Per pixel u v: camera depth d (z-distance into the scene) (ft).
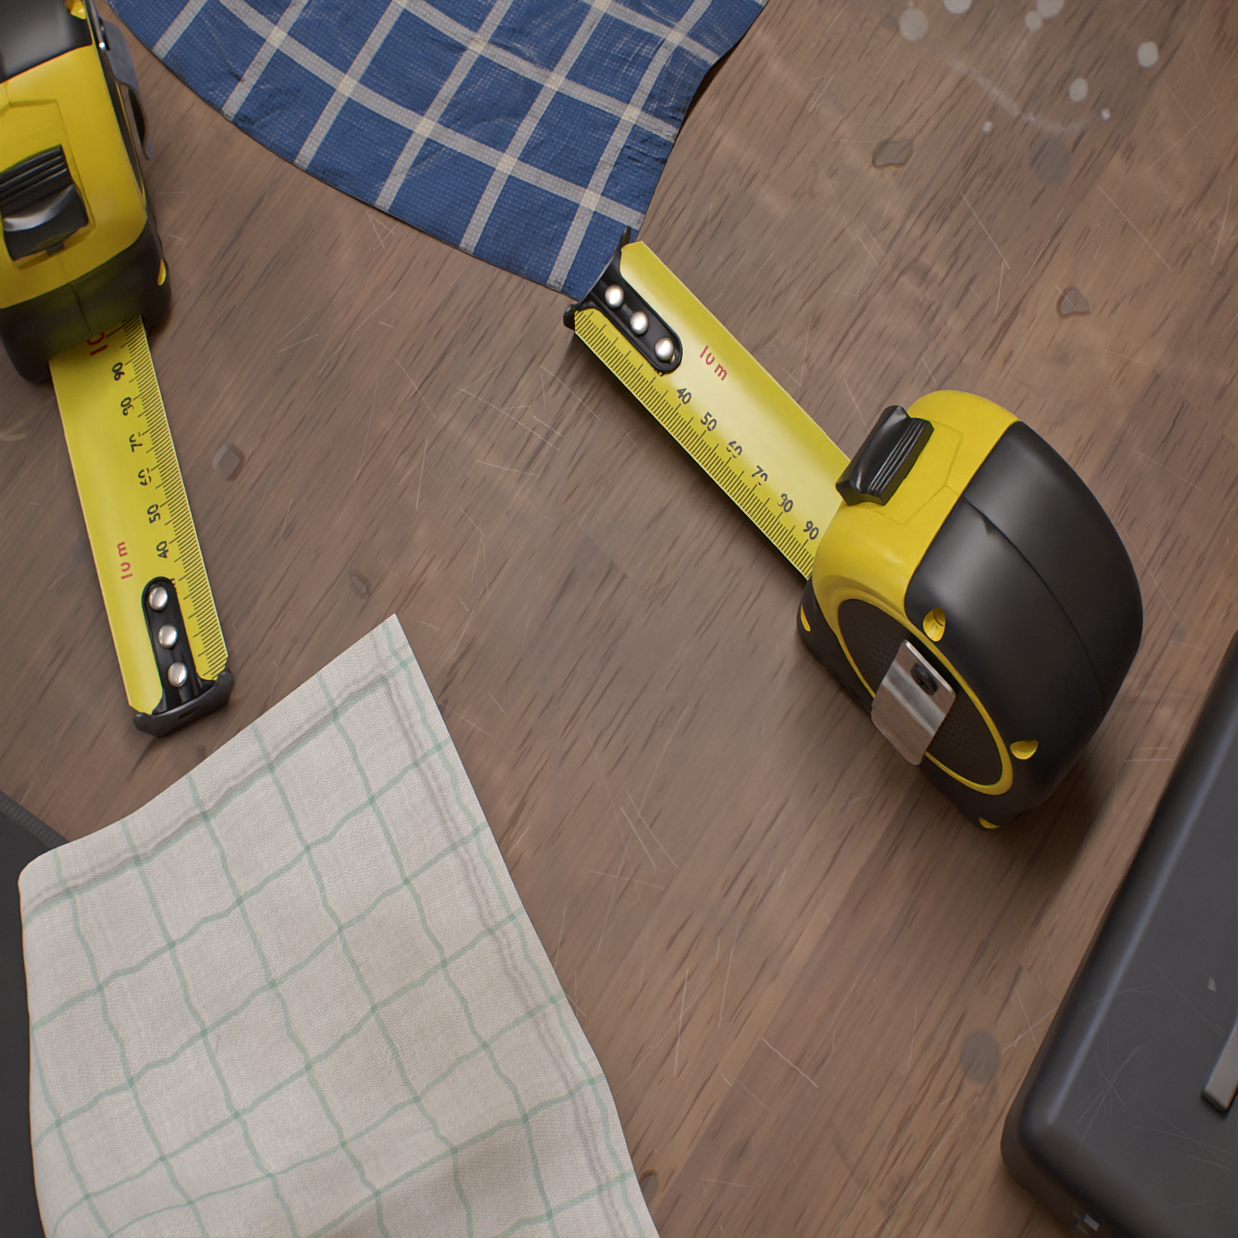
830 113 2.202
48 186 1.928
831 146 2.192
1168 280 2.149
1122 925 1.820
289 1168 1.862
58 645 2.064
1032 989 1.965
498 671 2.051
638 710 2.040
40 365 2.099
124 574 2.048
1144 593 2.063
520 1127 1.885
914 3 2.235
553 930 1.986
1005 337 2.135
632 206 2.173
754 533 2.084
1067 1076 1.783
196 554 2.044
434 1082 1.914
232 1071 1.928
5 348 2.083
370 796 2.015
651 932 1.984
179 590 2.043
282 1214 1.815
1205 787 1.845
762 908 1.989
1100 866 1.994
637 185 2.179
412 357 2.137
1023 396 2.118
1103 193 2.175
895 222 2.169
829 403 2.118
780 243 2.164
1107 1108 1.773
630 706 2.041
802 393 2.121
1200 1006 1.794
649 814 2.013
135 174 2.046
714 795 2.017
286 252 2.169
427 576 2.077
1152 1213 1.751
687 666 2.050
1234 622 2.054
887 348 2.133
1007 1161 1.860
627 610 2.065
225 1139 1.893
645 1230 1.901
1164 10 2.231
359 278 2.160
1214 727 1.864
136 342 2.117
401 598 2.072
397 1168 1.841
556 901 1.993
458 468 2.105
